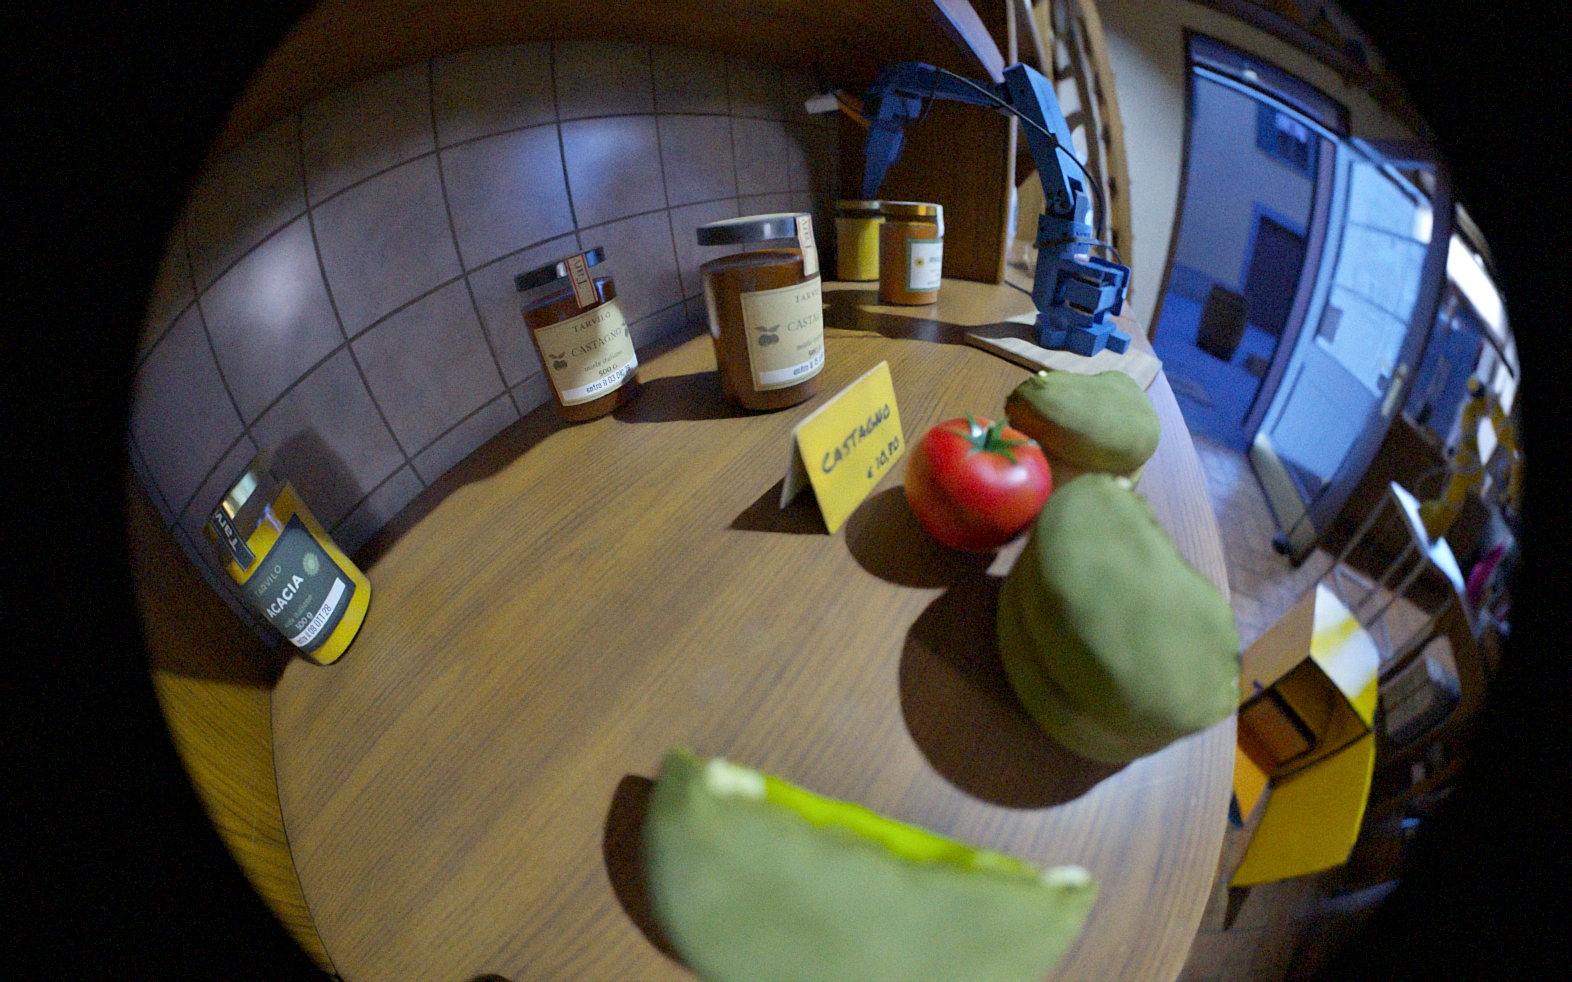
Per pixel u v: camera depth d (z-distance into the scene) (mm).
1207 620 59
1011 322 340
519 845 63
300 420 97
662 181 291
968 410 234
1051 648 78
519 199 192
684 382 283
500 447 236
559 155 199
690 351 331
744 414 241
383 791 55
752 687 115
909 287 386
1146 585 70
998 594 137
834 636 129
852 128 446
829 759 97
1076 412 134
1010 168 382
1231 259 4292
